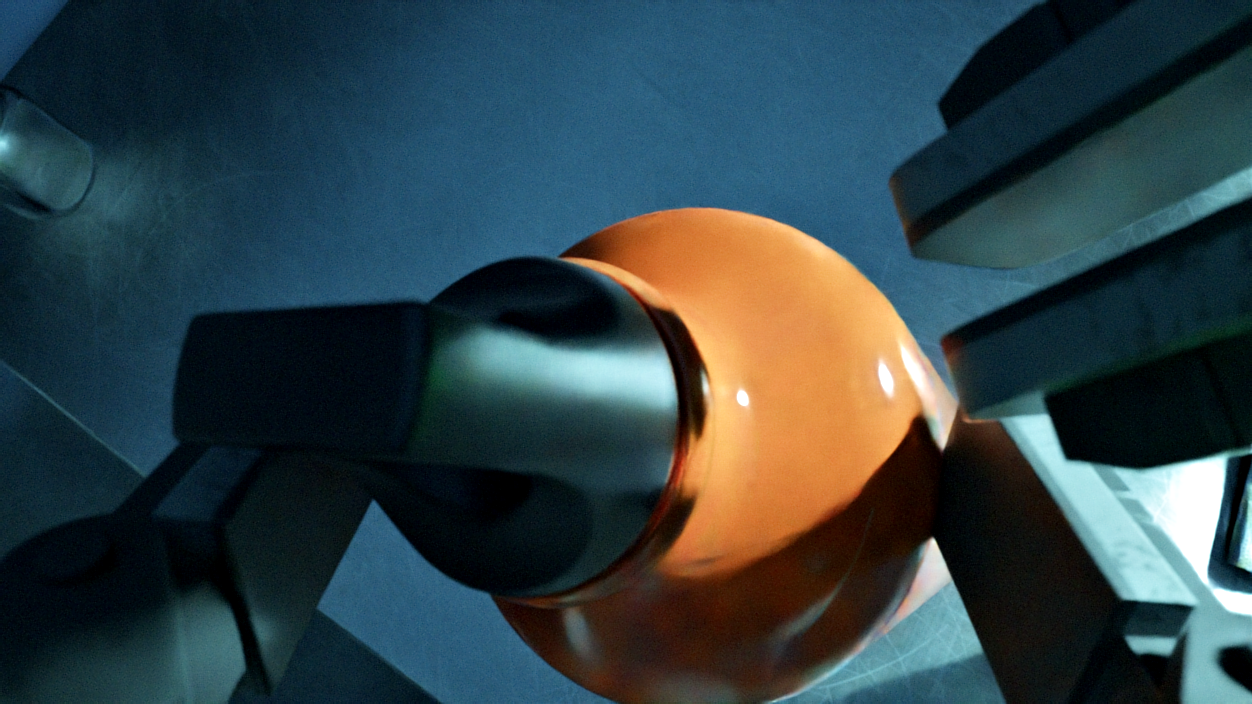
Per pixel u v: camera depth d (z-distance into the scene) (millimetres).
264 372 56
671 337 78
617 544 72
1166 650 62
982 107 57
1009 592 80
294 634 78
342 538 90
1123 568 65
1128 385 52
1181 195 63
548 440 59
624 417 66
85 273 440
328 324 53
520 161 422
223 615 66
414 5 463
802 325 94
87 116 474
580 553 70
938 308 368
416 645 356
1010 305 55
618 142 417
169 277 431
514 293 80
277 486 71
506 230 411
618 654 98
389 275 412
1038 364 53
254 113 456
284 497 73
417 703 1211
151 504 70
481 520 75
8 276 447
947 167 60
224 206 440
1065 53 52
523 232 409
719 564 90
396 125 439
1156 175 58
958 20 411
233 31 477
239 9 482
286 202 435
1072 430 55
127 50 485
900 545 92
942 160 60
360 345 52
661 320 79
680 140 412
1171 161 56
